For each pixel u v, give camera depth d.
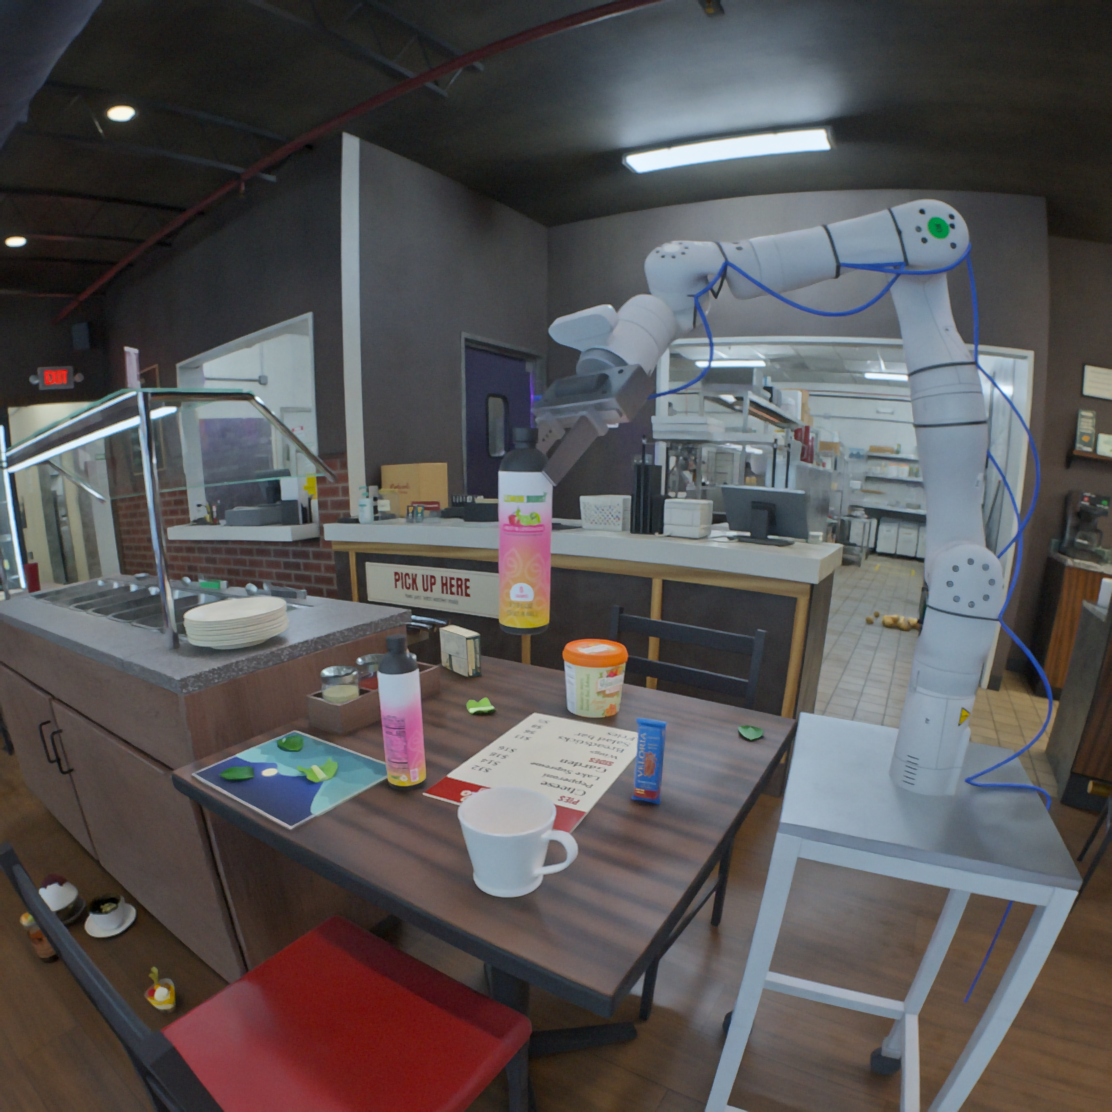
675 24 1.655
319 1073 0.723
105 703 1.252
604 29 1.733
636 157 2.835
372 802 0.829
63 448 1.429
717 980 1.480
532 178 3.257
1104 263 2.599
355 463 3.310
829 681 3.641
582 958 0.559
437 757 0.958
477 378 4.067
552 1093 1.193
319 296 2.997
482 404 4.178
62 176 2.314
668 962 1.550
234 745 0.998
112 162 2.340
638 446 4.397
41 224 2.795
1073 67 1.192
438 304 3.481
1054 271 2.832
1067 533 3.263
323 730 1.056
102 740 1.286
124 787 1.286
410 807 0.818
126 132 2.092
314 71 1.941
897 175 2.610
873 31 1.443
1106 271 2.614
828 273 0.585
